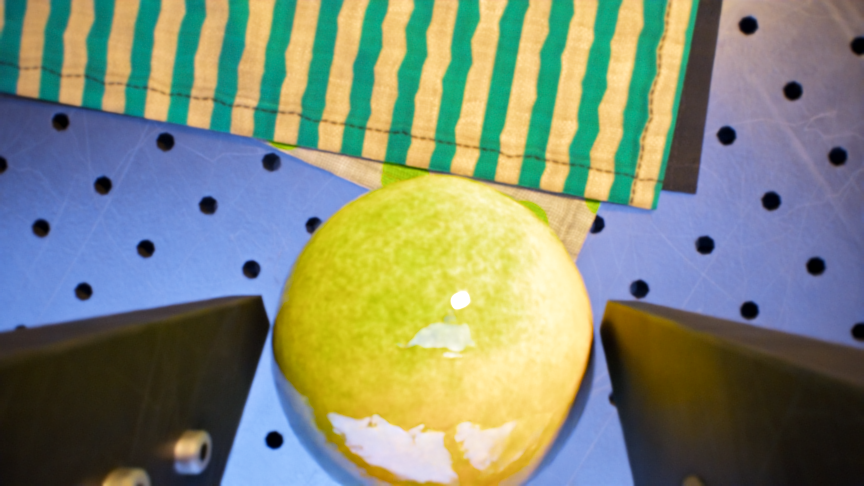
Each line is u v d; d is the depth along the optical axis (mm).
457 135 182
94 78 186
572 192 182
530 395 101
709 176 185
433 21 182
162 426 80
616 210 185
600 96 181
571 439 186
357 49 183
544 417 104
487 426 99
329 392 101
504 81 182
